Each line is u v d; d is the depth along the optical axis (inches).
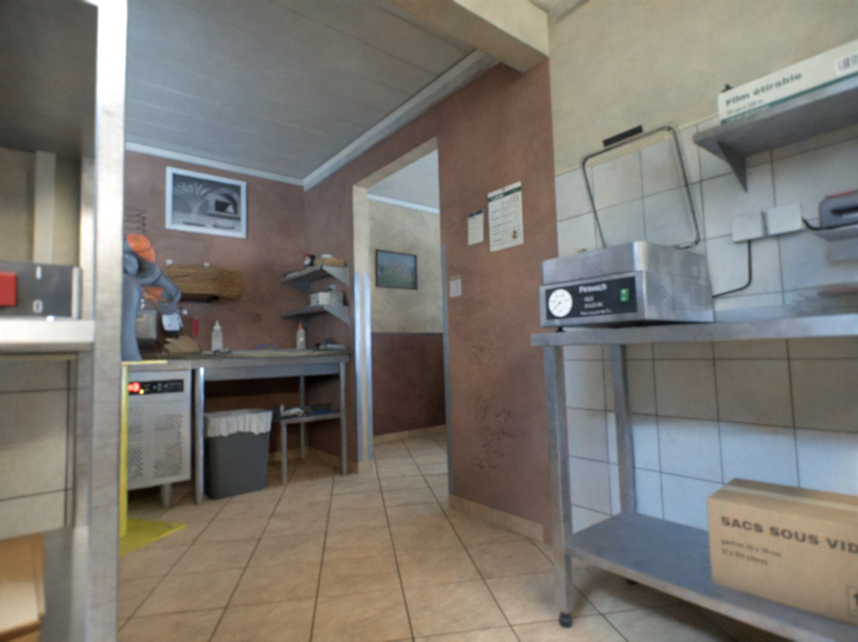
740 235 57.24
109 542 20.53
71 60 25.74
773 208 54.65
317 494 112.85
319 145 136.11
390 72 101.70
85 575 27.92
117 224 21.60
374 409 174.00
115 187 21.66
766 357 55.98
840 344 50.71
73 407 37.46
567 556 56.65
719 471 59.69
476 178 95.89
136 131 124.46
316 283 154.50
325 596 65.27
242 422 114.80
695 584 46.15
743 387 57.79
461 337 98.50
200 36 88.51
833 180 51.44
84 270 37.47
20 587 23.07
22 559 26.37
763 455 56.02
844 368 50.41
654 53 67.46
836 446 50.80
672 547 54.72
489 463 91.44
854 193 45.51
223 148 136.15
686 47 64.00
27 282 22.32
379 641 54.62
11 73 26.73
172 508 105.56
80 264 37.37
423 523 91.70
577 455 75.95
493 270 91.62
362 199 138.19
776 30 55.94
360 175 133.16
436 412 192.15
